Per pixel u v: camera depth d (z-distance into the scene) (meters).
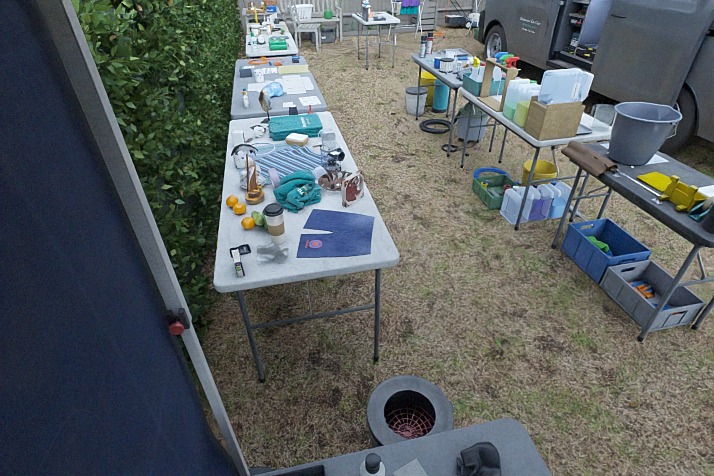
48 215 0.513
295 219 1.857
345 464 0.984
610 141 2.262
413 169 3.849
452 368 2.059
